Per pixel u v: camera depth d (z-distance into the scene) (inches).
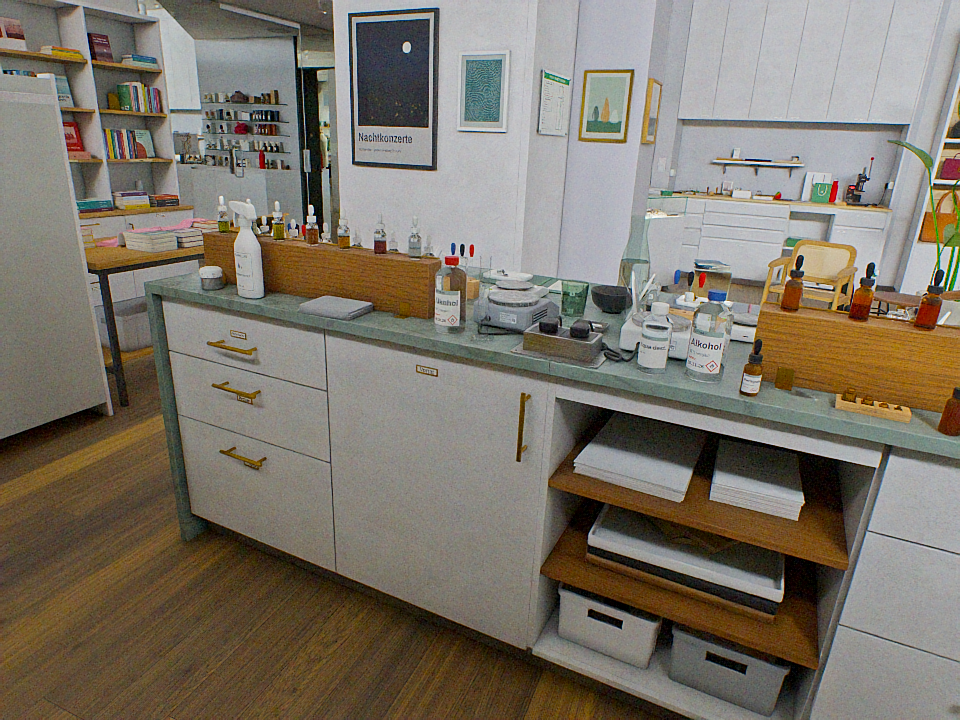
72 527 85.39
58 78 172.44
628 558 57.61
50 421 115.90
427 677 63.94
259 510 76.08
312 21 248.53
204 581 76.24
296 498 72.21
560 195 153.08
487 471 58.40
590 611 64.61
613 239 152.57
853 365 45.26
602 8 138.66
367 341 60.48
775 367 47.77
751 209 255.88
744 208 256.97
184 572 77.65
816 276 190.18
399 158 143.32
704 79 256.15
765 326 47.24
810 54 237.33
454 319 56.45
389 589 69.43
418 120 138.34
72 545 81.69
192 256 131.35
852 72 233.02
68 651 65.05
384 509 66.12
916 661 45.46
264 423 70.95
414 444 61.56
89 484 95.92
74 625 68.52
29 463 101.12
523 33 123.34
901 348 43.56
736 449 59.07
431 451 60.82
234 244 65.50
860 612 46.30
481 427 57.25
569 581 57.95
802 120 244.72
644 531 60.87
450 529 62.65
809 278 191.19
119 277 184.62
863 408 42.79
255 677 63.01
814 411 43.05
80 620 69.26
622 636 60.07
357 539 69.45
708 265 200.47
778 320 46.70
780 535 48.89
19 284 100.34
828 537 48.88
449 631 70.13
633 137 143.60
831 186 250.98
